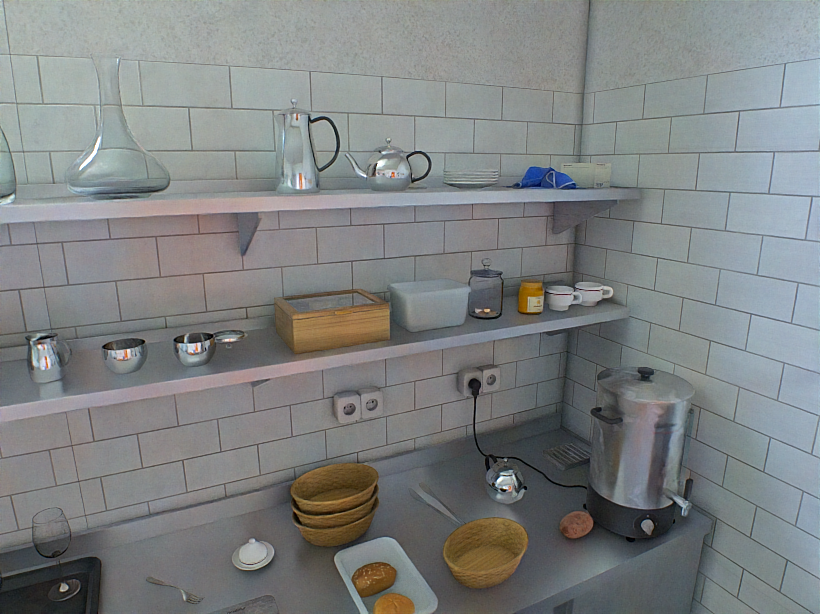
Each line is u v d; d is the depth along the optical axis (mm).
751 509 1380
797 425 1254
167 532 1423
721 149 1352
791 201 1214
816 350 1199
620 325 1725
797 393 1247
